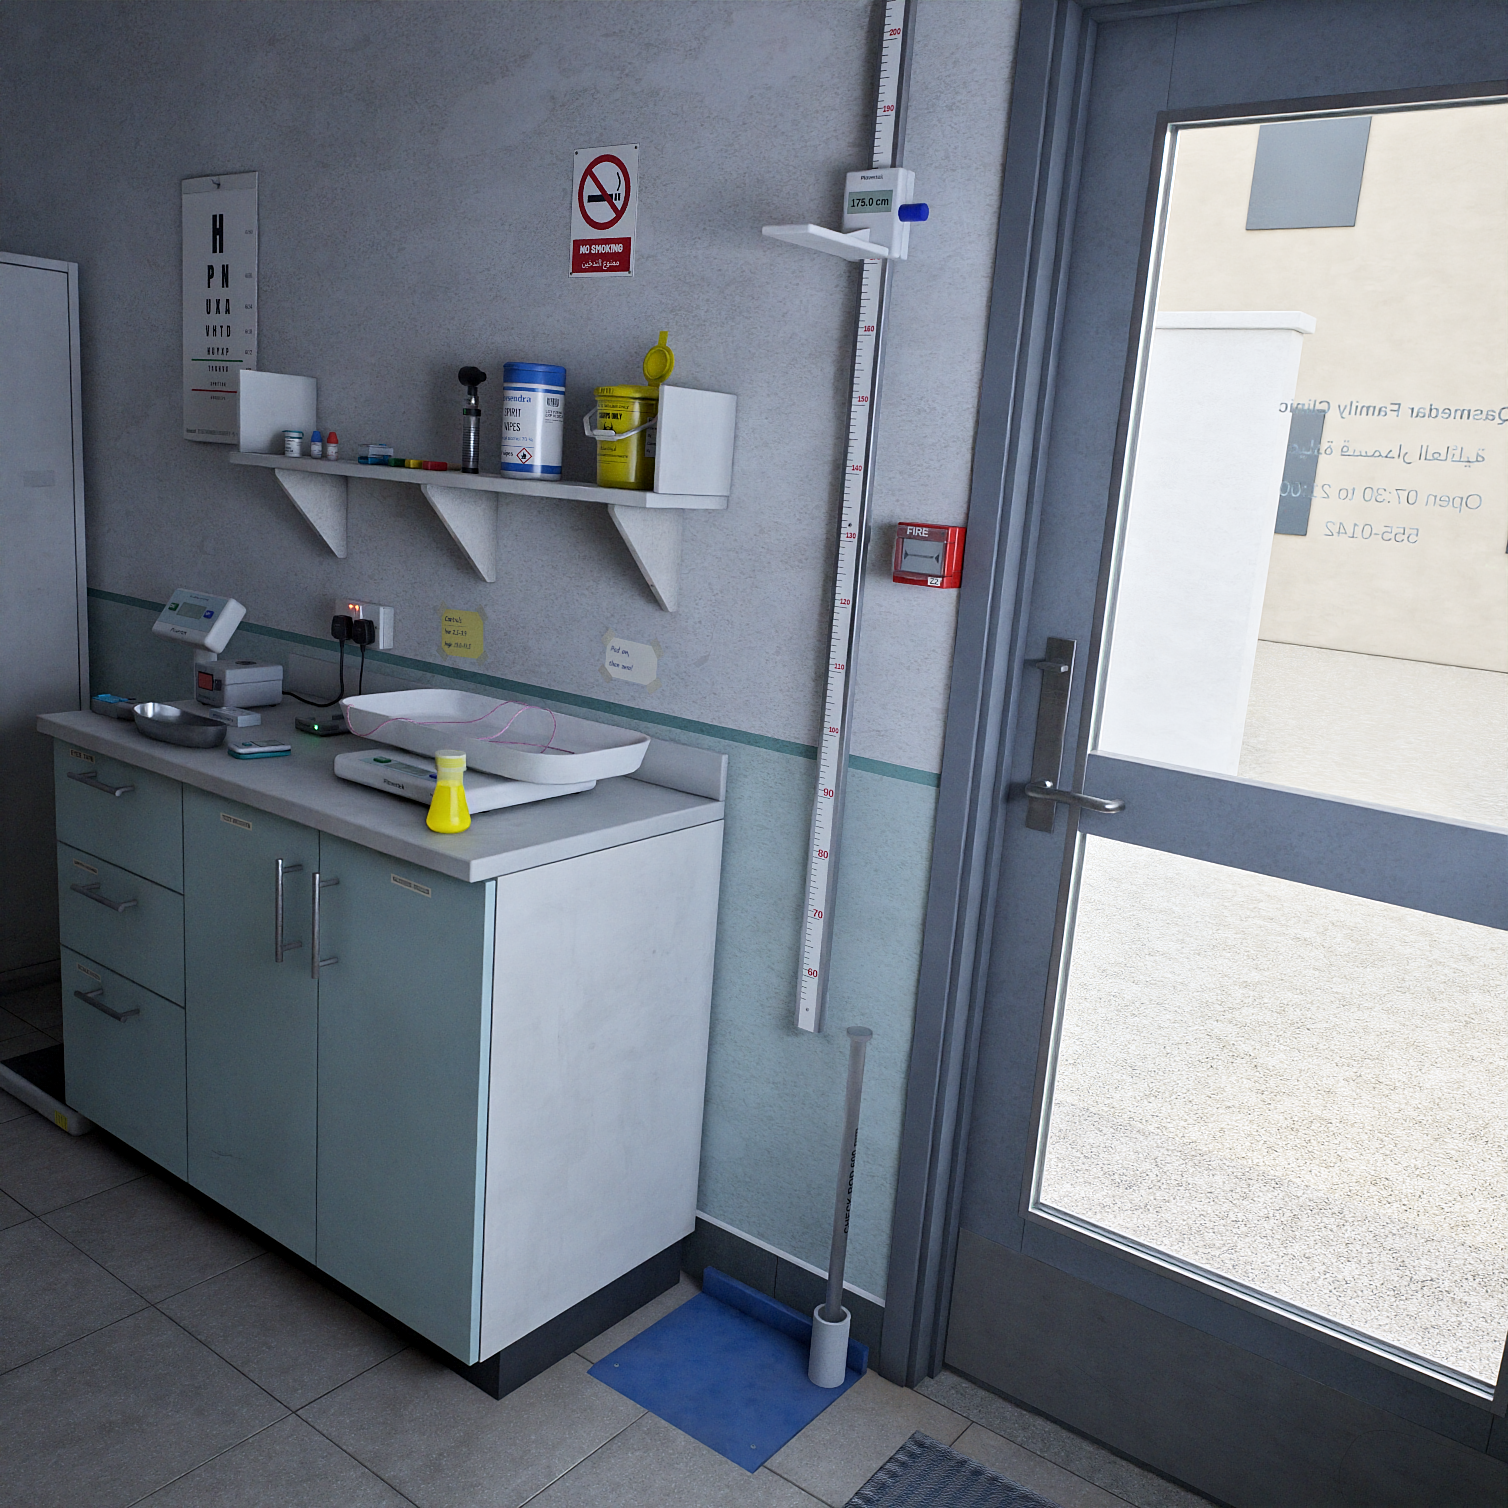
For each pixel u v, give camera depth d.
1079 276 1.937
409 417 2.709
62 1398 2.098
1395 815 1.776
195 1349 2.231
